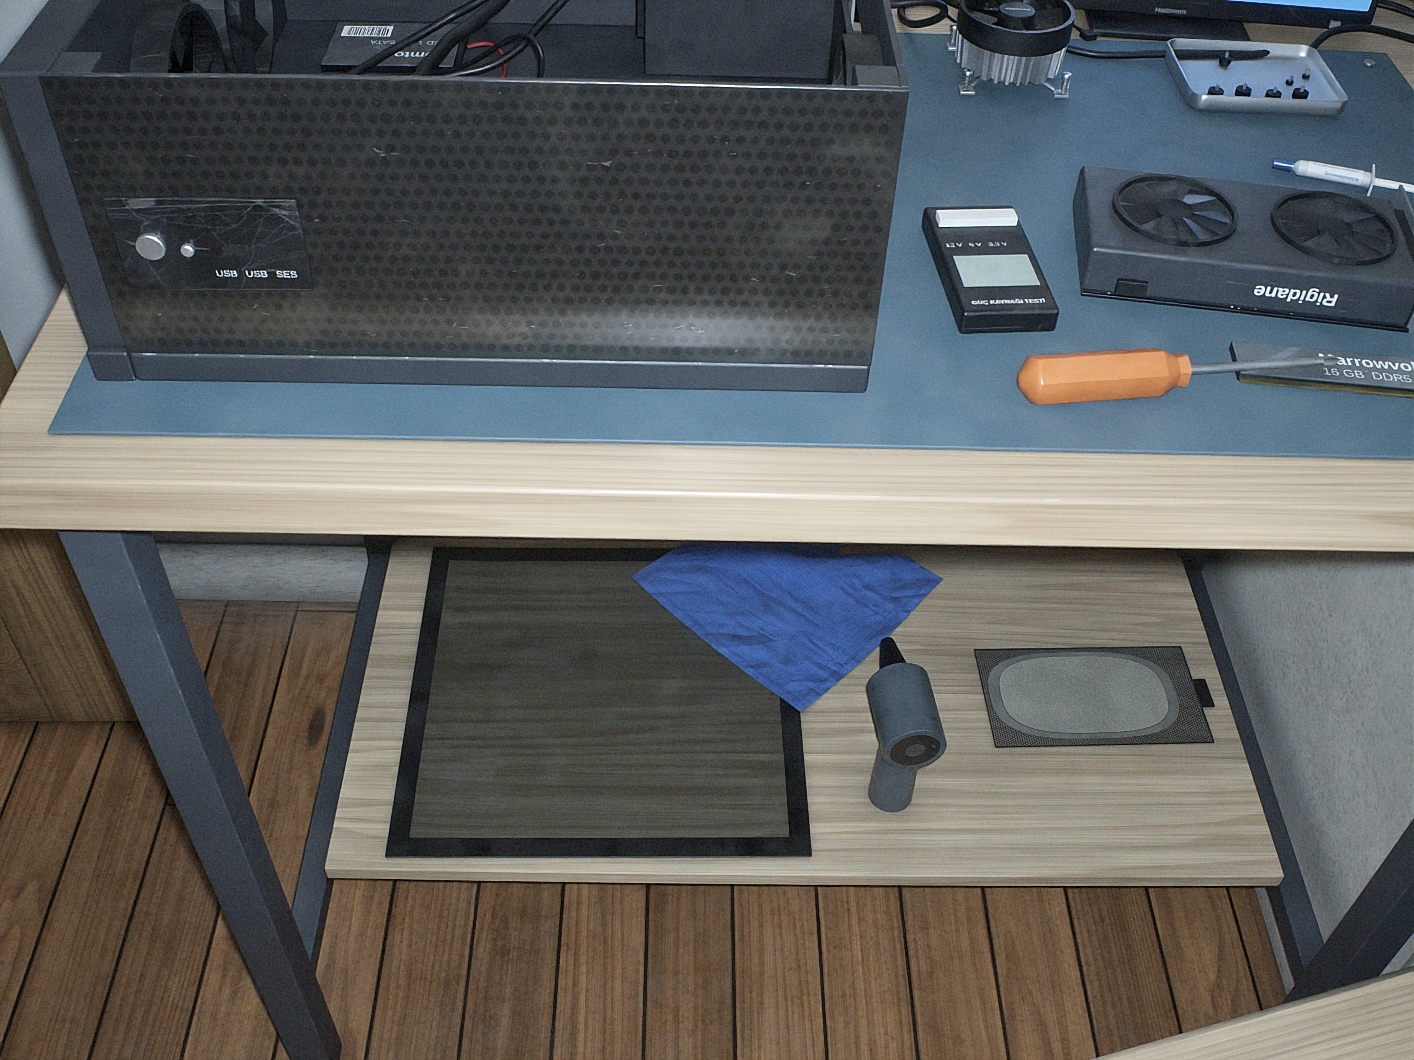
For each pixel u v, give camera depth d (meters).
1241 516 0.796
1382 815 1.338
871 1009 1.516
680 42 1.042
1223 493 0.794
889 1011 1.515
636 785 1.487
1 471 0.777
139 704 0.981
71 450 0.790
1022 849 1.444
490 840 1.429
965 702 1.578
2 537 1.503
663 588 1.679
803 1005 1.517
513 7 1.114
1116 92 1.120
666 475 0.790
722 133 0.715
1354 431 0.832
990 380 0.854
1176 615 1.680
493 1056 1.466
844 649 1.626
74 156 0.720
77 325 0.871
